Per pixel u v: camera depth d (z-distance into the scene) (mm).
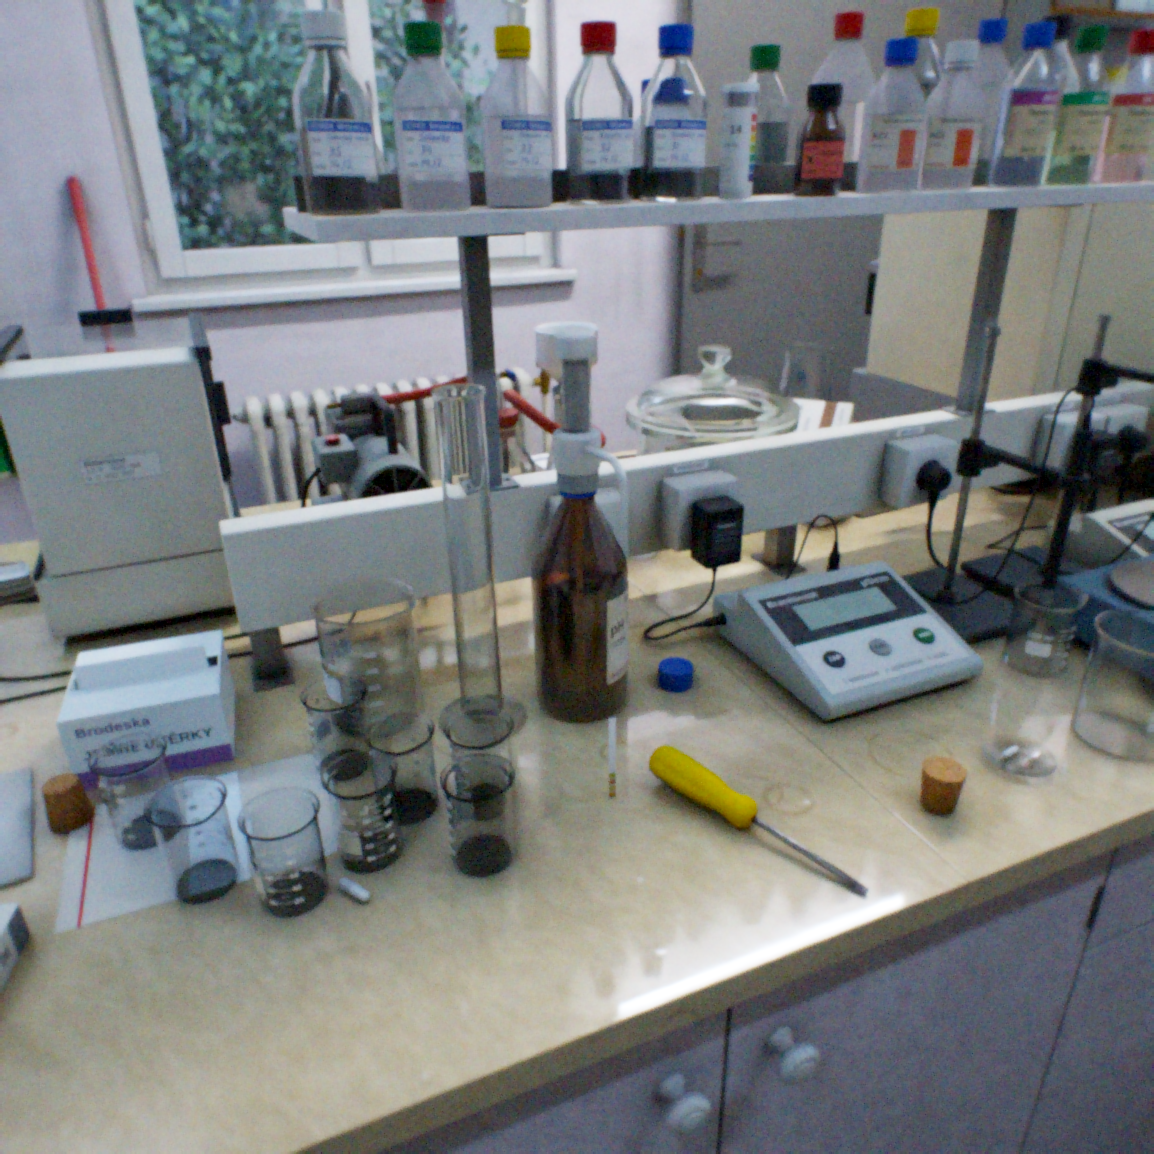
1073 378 1350
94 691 777
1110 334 1345
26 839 703
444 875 668
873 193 925
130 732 759
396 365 2688
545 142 763
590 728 836
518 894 649
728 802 704
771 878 659
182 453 957
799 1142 744
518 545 977
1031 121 940
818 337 3093
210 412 1193
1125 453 1244
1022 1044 842
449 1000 568
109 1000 573
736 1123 692
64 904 648
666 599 1076
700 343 2936
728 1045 647
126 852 696
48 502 924
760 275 2918
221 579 1027
